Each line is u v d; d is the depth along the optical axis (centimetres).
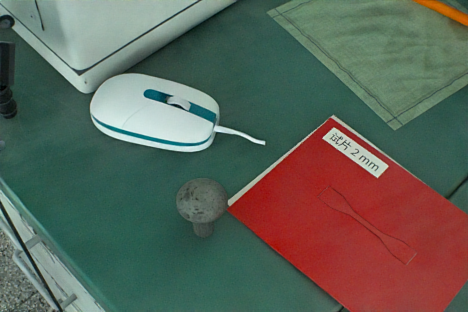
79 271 39.8
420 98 48.4
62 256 40.7
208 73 49.9
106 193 43.3
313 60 50.9
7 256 129.0
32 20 46.2
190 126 44.0
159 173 44.3
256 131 46.5
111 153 45.3
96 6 42.7
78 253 40.5
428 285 38.7
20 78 49.7
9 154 45.2
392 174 43.8
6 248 130.1
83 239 41.1
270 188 43.1
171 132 43.8
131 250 40.7
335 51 51.4
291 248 40.4
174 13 49.3
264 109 47.7
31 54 51.4
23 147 45.6
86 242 41.0
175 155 45.2
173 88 45.3
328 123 46.5
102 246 40.8
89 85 47.3
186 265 40.1
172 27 50.2
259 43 52.0
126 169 44.5
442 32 53.0
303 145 45.3
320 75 49.9
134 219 42.1
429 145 45.8
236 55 51.1
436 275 39.1
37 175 44.1
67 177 44.0
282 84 49.3
